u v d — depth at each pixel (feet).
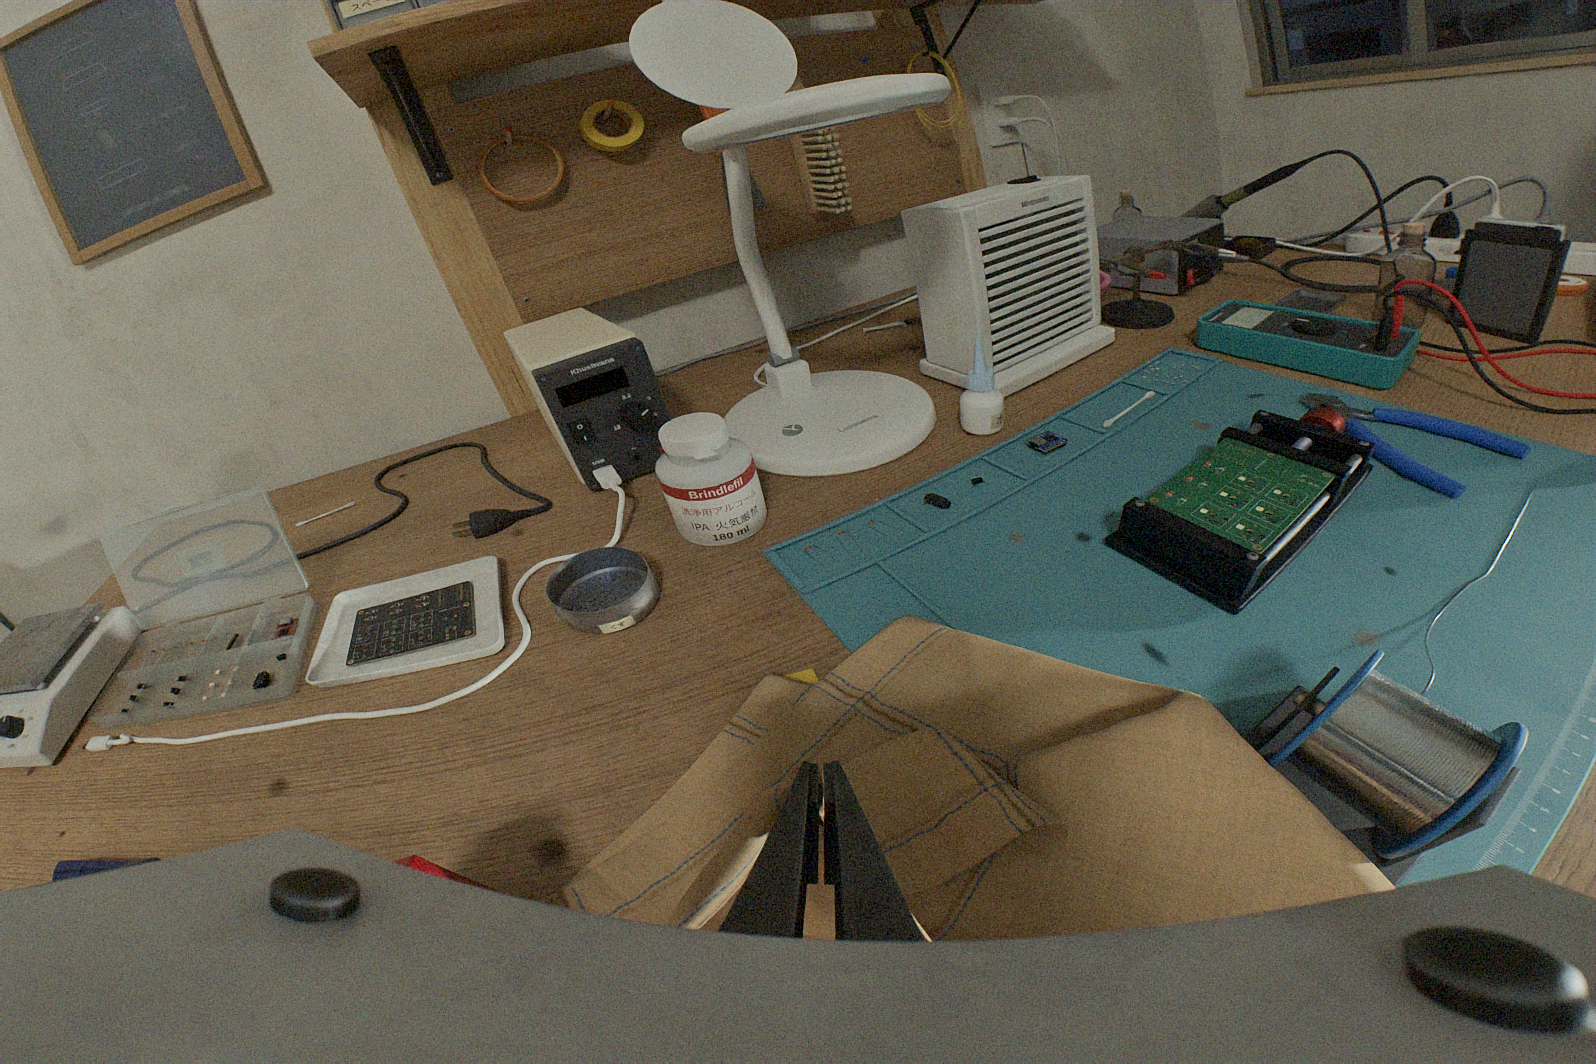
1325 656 0.319
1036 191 1.053
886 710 0.530
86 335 1.812
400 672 0.864
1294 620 0.380
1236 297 1.155
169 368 1.926
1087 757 0.323
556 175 1.821
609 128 1.798
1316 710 0.230
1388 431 0.509
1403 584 0.319
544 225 1.870
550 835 0.509
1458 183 0.675
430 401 2.170
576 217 1.880
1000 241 1.074
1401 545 0.358
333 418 2.118
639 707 0.697
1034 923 0.229
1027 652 0.518
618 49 1.859
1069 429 0.958
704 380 1.910
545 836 0.509
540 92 1.718
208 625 1.153
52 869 0.449
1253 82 2.160
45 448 1.903
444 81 1.653
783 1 1.552
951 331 1.235
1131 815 0.257
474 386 2.183
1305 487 0.463
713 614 0.851
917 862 0.325
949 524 0.839
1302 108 1.921
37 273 1.692
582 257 1.929
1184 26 2.245
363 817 0.571
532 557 1.168
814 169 1.849
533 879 0.448
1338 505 0.454
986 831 0.304
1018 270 1.109
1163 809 0.245
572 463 1.386
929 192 2.091
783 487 1.156
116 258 1.753
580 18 1.371
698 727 0.633
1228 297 1.175
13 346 1.749
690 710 0.667
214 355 1.948
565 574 1.016
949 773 0.375
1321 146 1.915
